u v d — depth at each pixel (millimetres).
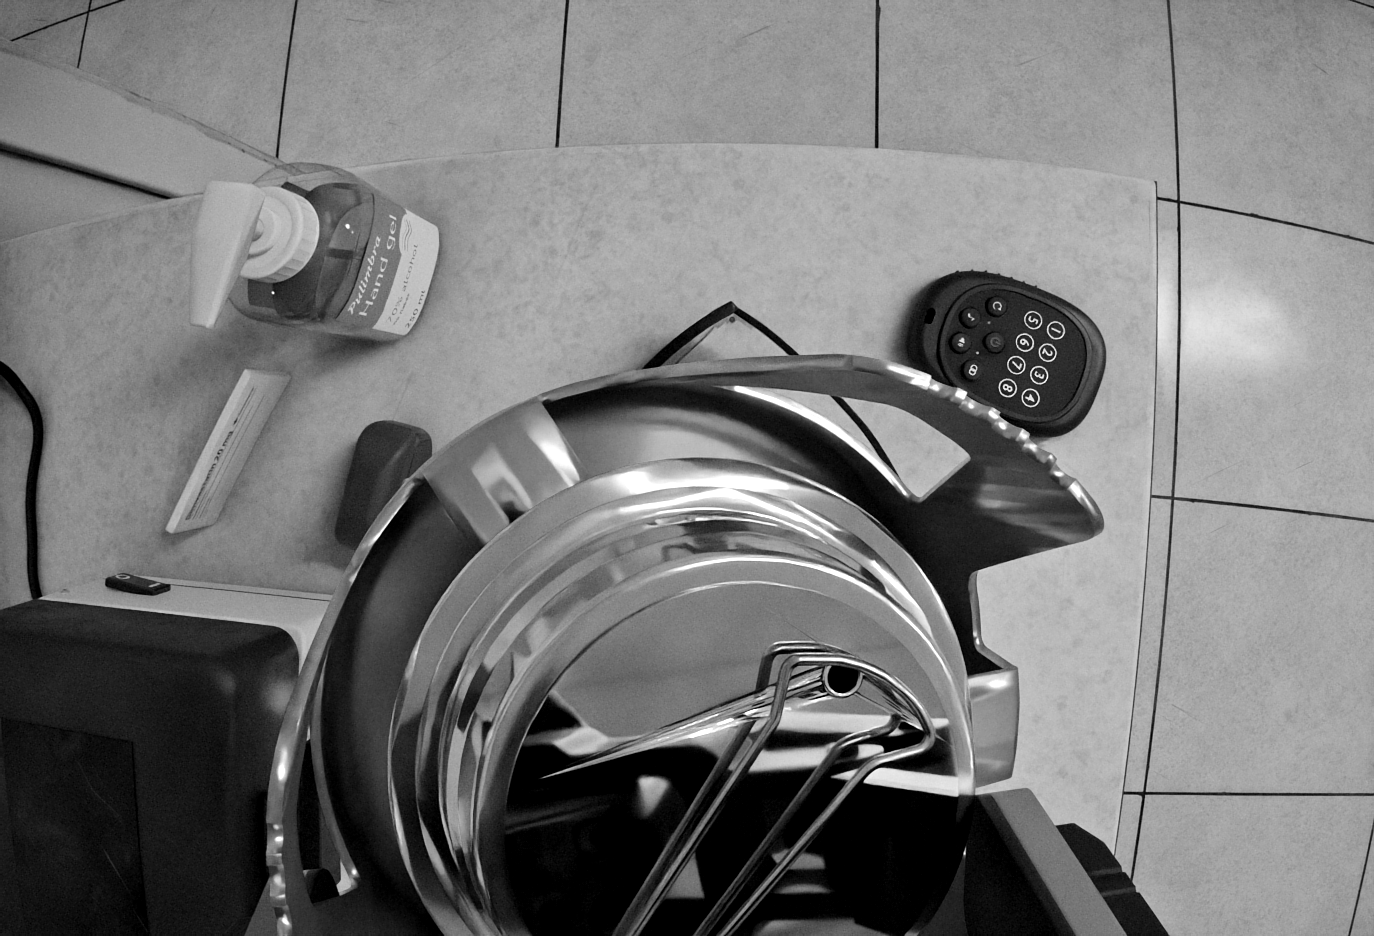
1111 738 474
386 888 152
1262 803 1432
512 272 422
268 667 359
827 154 407
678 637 107
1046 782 480
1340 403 1277
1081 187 408
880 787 119
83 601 386
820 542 121
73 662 329
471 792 107
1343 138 1170
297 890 99
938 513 145
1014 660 465
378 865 154
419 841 123
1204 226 1220
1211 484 1314
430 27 1153
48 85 414
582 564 113
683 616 107
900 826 121
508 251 419
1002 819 120
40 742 336
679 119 1197
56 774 340
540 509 118
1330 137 1171
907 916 125
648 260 421
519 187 411
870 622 114
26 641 328
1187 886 1467
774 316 427
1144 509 446
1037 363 416
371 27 1149
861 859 120
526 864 108
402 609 149
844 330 428
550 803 107
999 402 421
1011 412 421
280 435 440
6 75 373
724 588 107
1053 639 462
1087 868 117
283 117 1182
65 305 419
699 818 113
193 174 606
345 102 1180
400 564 147
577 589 110
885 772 119
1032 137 1196
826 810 113
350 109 1183
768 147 407
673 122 1198
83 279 416
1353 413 1280
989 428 102
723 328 428
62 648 328
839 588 112
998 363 416
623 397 149
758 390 141
